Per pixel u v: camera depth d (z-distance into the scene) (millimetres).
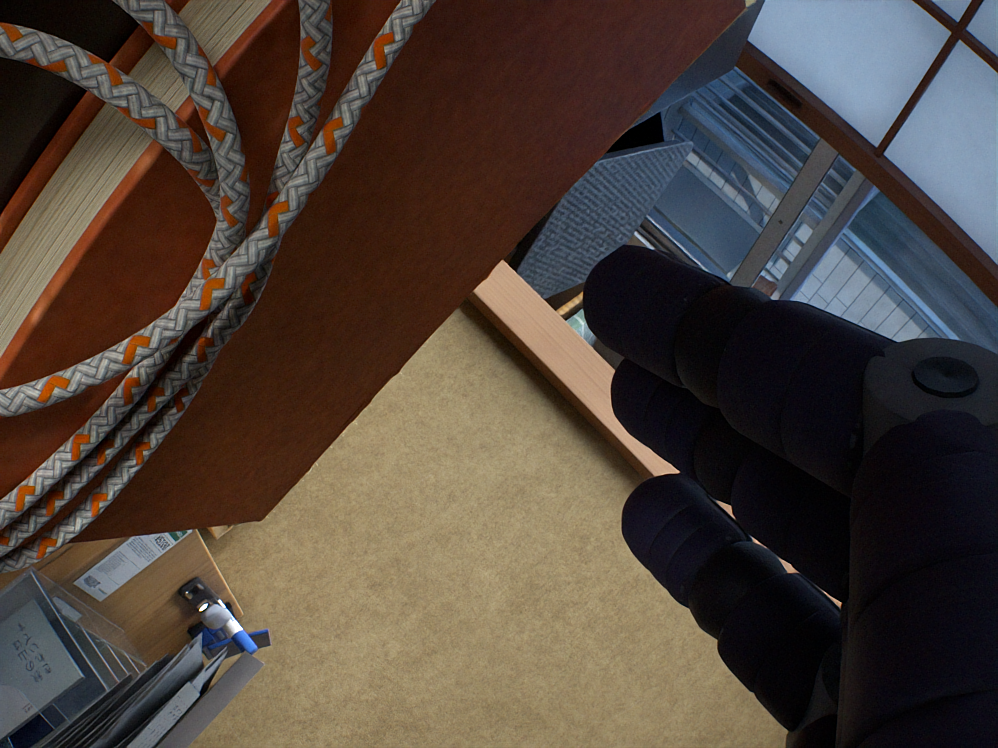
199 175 122
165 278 142
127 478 172
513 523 1588
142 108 108
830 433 80
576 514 1615
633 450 1655
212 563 1108
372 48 132
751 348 89
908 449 67
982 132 782
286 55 123
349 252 184
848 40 852
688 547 123
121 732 647
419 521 1561
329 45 120
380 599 1480
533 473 1642
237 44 116
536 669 1462
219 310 156
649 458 1652
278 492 260
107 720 661
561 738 1407
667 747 1422
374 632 1450
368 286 203
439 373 1712
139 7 101
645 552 130
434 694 1414
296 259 171
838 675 97
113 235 124
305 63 121
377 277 203
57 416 146
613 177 2052
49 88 119
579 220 2109
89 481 161
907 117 844
